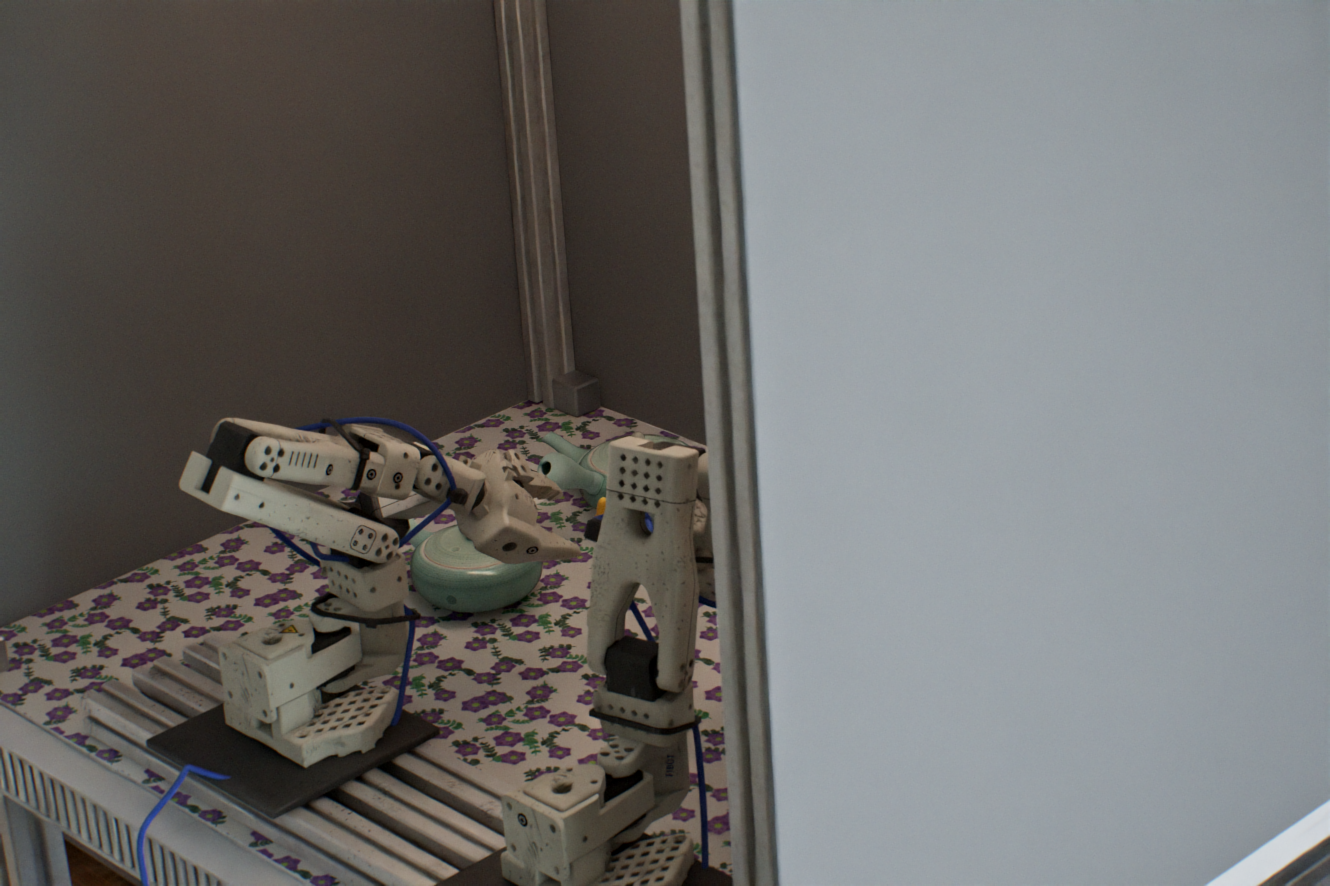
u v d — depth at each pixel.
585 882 1.744
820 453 1.442
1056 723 1.644
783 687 1.471
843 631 1.491
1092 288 1.558
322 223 2.302
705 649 2.103
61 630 2.187
